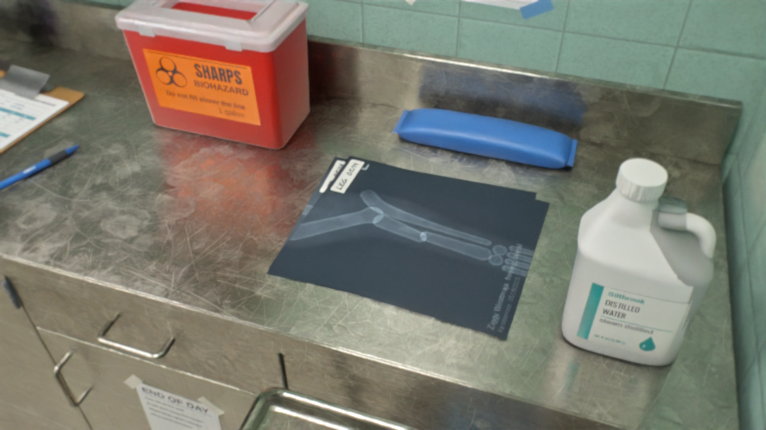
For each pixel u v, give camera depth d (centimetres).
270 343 76.8
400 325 75.6
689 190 93.2
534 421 69.8
